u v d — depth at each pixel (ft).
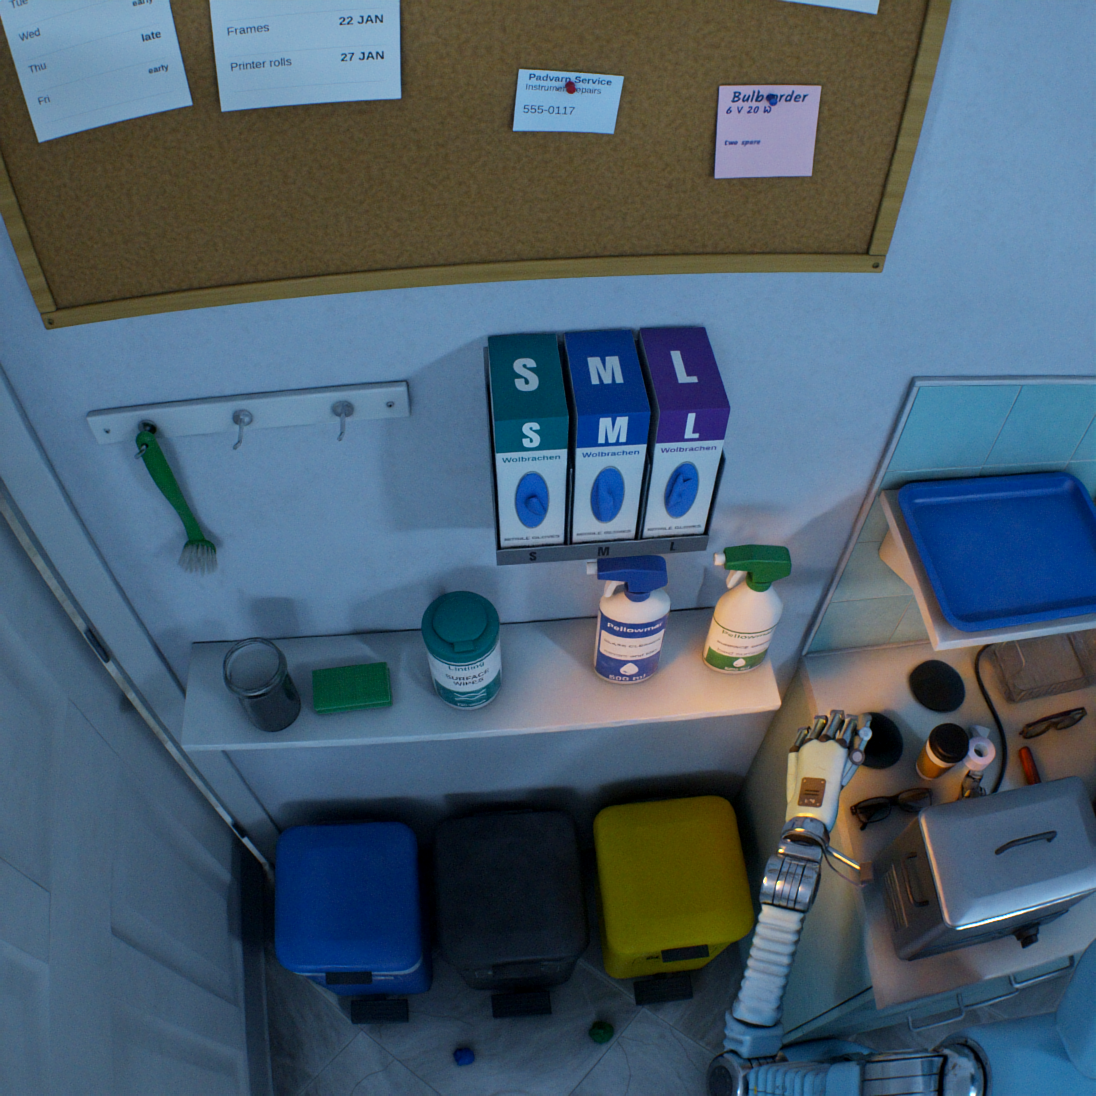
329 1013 6.257
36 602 3.655
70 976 3.269
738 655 4.106
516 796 6.191
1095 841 3.500
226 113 2.236
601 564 3.616
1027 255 2.900
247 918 6.217
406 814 6.302
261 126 2.287
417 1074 5.996
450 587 4.147
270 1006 6.256
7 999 2.697
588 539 3.272
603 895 5.582
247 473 3.427
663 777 6.176
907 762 4.522
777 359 3.229
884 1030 6.154
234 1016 5.406
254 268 2.661
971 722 4.653
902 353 3.249
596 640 4.046
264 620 4.222
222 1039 5.043
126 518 3.552
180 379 3.016
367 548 3.866
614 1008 6.348
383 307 2.887
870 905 4.063
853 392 3.394
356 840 5.716
